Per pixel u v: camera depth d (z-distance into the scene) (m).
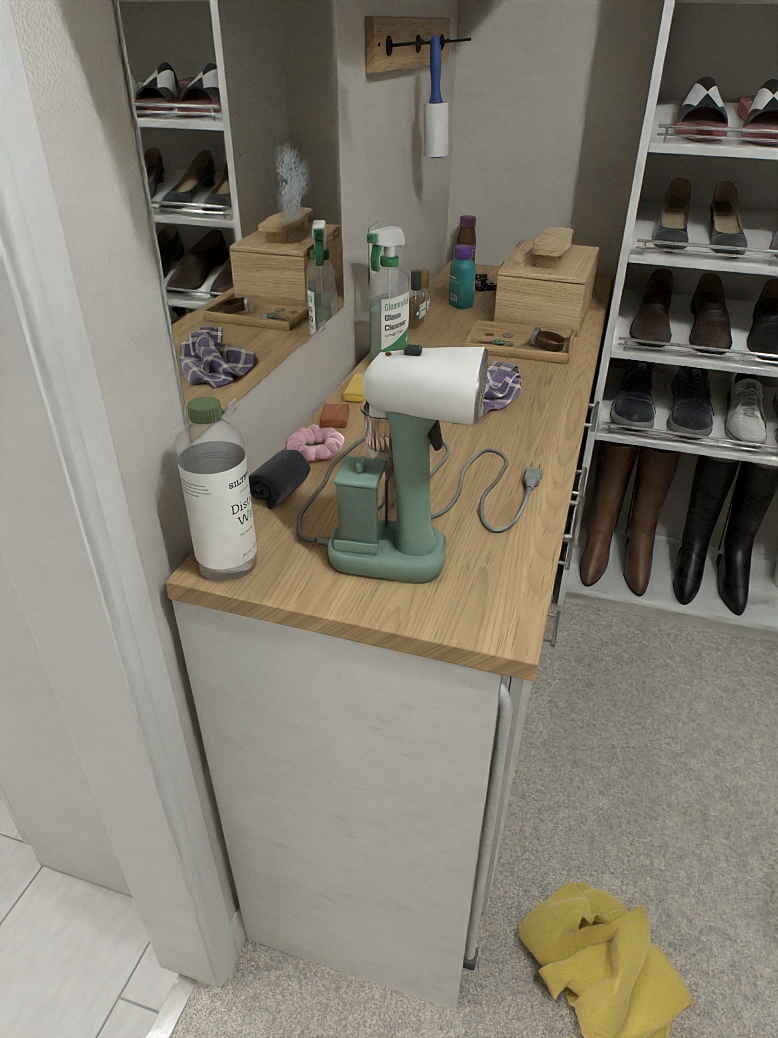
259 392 1.088
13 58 0.545
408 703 0.888
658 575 2.241
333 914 1.251
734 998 1.335
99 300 0.711
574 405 1.311
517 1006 1.324
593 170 1.871
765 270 1.577
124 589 0.815
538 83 1.801
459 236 1.987
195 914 1.194
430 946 1.211
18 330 0.626
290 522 0.999
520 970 1.375
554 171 1.899
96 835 1.371
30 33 0.575
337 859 1.144
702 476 2.063
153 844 1.094
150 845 1.099
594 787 1.709
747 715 1.890
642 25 1.676
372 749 0.960
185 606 0.913
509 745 1.114
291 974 1.366
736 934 1.431
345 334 1.404
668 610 2.132
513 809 1.660
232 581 0.893
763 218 1.756
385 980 1.334
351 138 1.259
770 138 1.452
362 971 1.342
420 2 1.486
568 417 1.271
